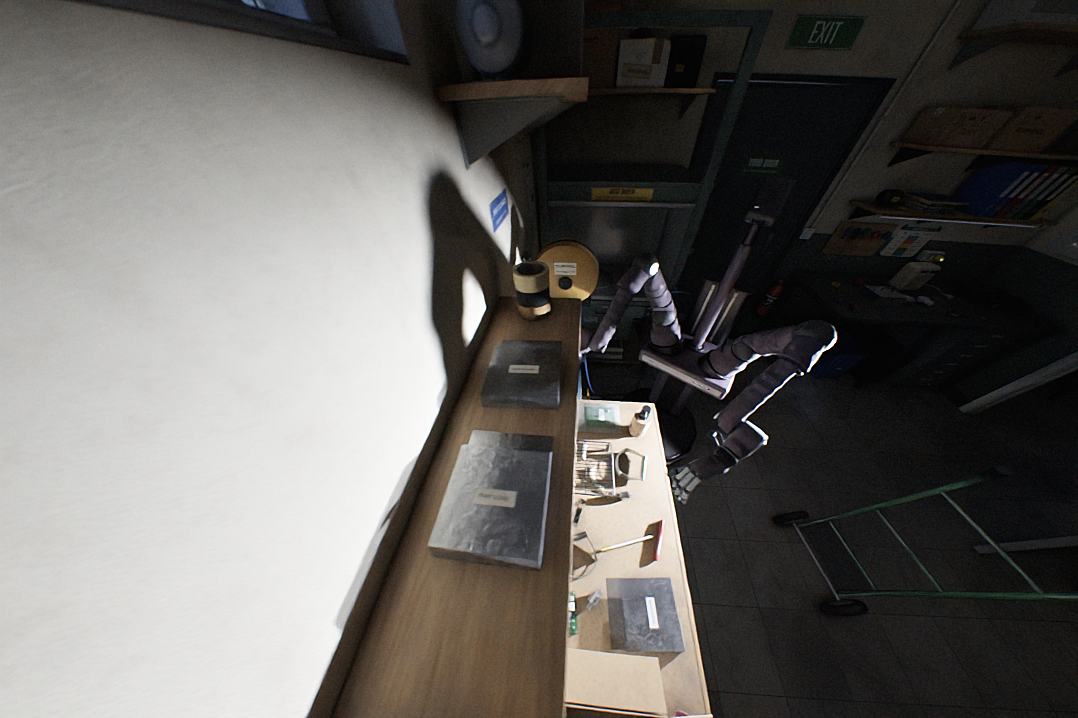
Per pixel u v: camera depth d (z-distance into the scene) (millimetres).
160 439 144
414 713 263
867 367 2246
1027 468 1708
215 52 153
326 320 254
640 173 1451
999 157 1348
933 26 1105
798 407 2157
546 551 371
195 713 156
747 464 1835
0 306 94
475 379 606
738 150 1605
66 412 111
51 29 98
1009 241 1751
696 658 656
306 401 237
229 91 162
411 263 386
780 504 1639
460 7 345
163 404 144
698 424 2079
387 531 355
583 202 1372
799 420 2069
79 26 105
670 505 931
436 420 487
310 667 239
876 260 1987
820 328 659
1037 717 967
